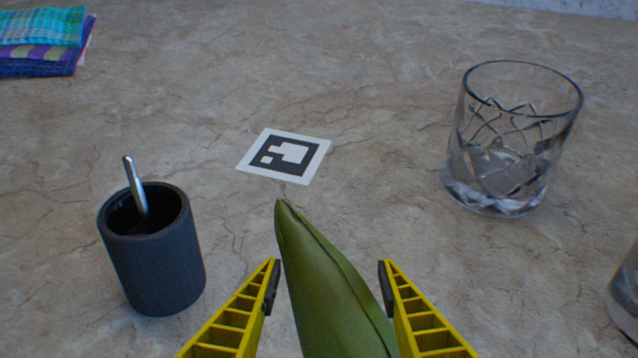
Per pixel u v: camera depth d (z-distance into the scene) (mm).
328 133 458
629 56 591
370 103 500
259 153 432
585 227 366
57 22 602
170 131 458
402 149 440
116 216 287
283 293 317
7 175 406
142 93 511
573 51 600
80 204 380
